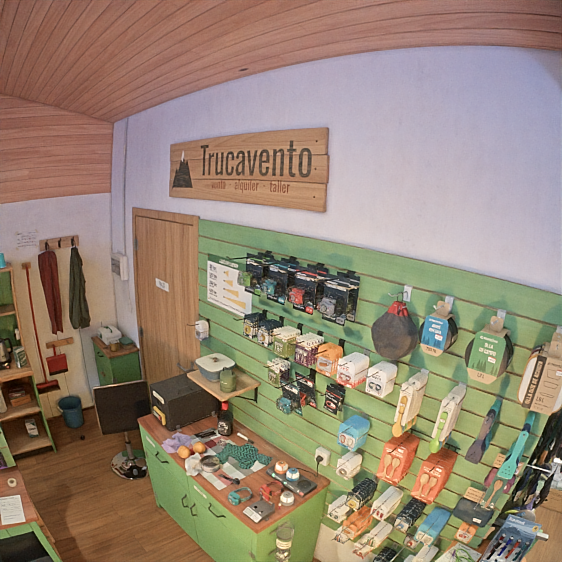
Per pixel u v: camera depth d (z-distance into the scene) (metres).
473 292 1.156
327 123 1.493
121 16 1.215
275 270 1.702
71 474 2.561
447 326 1.149
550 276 0.957
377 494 1.565
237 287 2.060
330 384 1.656
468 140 1.086
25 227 2.772
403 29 1.036
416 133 1.222
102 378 3.451
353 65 1.338
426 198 1.249
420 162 1.237
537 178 0.935
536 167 0.929
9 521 1.175
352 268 1.511
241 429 2.200
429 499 1.192
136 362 3.329
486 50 0.936
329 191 1.553
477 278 1.138
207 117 2.070
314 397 1.725
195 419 2.230
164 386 2.205
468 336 1.188
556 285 0.944
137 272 3.064
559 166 0.867
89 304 3.394
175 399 2.092
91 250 3.301
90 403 3.565
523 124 0.925
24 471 2.416
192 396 2.178
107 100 2.458
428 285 1.280
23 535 1.533
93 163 3.104
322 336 1.681
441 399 1.290
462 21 0.857
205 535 1.884
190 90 2.112
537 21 0.665
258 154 1.783
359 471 1.631
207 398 2.266
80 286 3.156
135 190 2.892
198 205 2.254
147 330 3.100
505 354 0.999
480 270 1.144
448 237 1.214
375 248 1.441
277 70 1.629
